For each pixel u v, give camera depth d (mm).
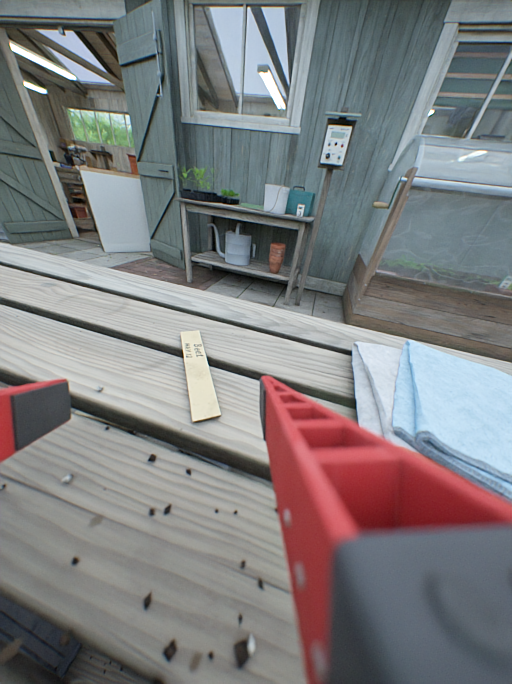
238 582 79
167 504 95
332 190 2107
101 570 77
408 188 1248
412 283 1575
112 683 337
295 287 2669
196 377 154
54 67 3362
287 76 3881
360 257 2129
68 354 163
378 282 1634
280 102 3298
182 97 2043
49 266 297
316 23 1613
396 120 1754
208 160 2261
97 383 144
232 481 105
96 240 3370
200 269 2838
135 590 74
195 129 2152
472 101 1692
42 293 234
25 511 88
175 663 64
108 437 116
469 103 1699
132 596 73
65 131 5846
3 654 62
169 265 2815
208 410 133
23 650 349
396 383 150
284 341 214
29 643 357
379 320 1788
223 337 207
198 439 121
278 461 52
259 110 4544
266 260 2652
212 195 2002
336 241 2332
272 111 4497
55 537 83
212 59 3854
